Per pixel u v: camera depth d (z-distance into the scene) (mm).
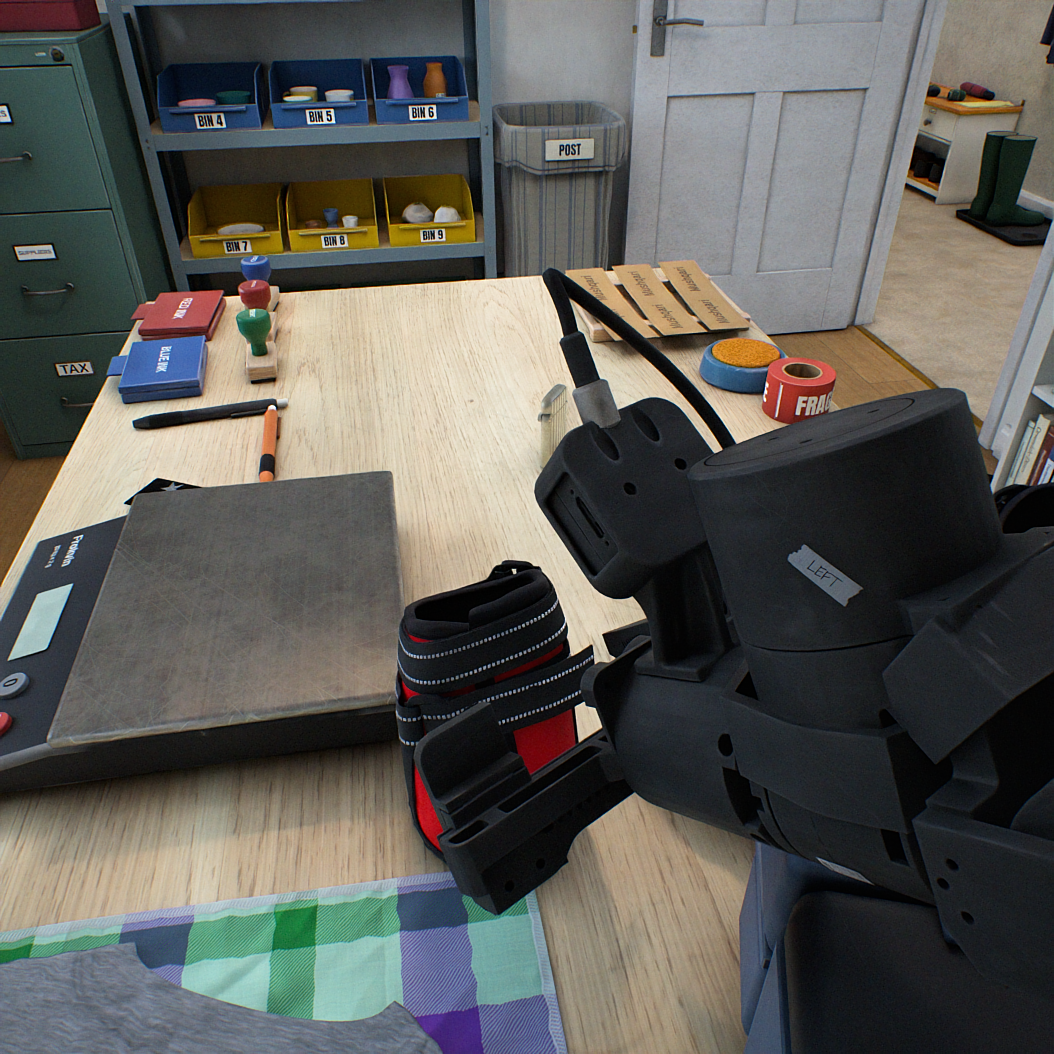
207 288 2918
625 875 419
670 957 386
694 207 2881
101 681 462
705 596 246
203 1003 370
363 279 3013
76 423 2469
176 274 2541
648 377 869
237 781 467
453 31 2629
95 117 2049
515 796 266
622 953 388
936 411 171
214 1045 356
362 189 2802
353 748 485
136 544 563
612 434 248
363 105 2388
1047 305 2242
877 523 170
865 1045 237
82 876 421
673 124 2718
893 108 2791
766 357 840
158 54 2516
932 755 172
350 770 472
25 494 2355
